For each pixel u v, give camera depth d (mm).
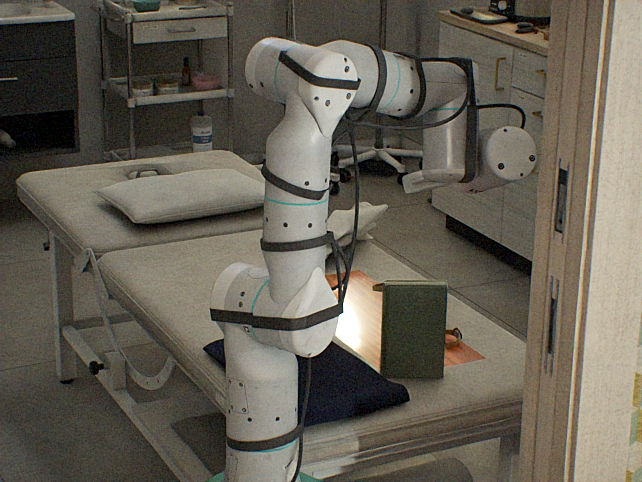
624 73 2034
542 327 2247
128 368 3821
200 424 3567
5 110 5388
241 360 2378
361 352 3035
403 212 5903
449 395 2862
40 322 4756
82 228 3784
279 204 2251
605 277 2140
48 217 3966
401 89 2388
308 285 2285
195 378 3052
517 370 2971
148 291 3367
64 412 4137
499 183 2541
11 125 5861
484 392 2883
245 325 2347
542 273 2223
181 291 3355
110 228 3771
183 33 5660
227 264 3524
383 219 5815
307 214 2252
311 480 2569
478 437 2962
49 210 3964
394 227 5722
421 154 6421
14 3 5554
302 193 2235
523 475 2358
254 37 6244
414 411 2804
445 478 3224
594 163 2078
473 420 2861
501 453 3118
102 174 4218
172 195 3806
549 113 2147
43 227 5656
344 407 2735
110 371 3818
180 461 3434
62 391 4267
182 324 3183
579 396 2195
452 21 5316
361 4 6433
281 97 2251
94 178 4179
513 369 2975
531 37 4959
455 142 2489
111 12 5772
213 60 6190
